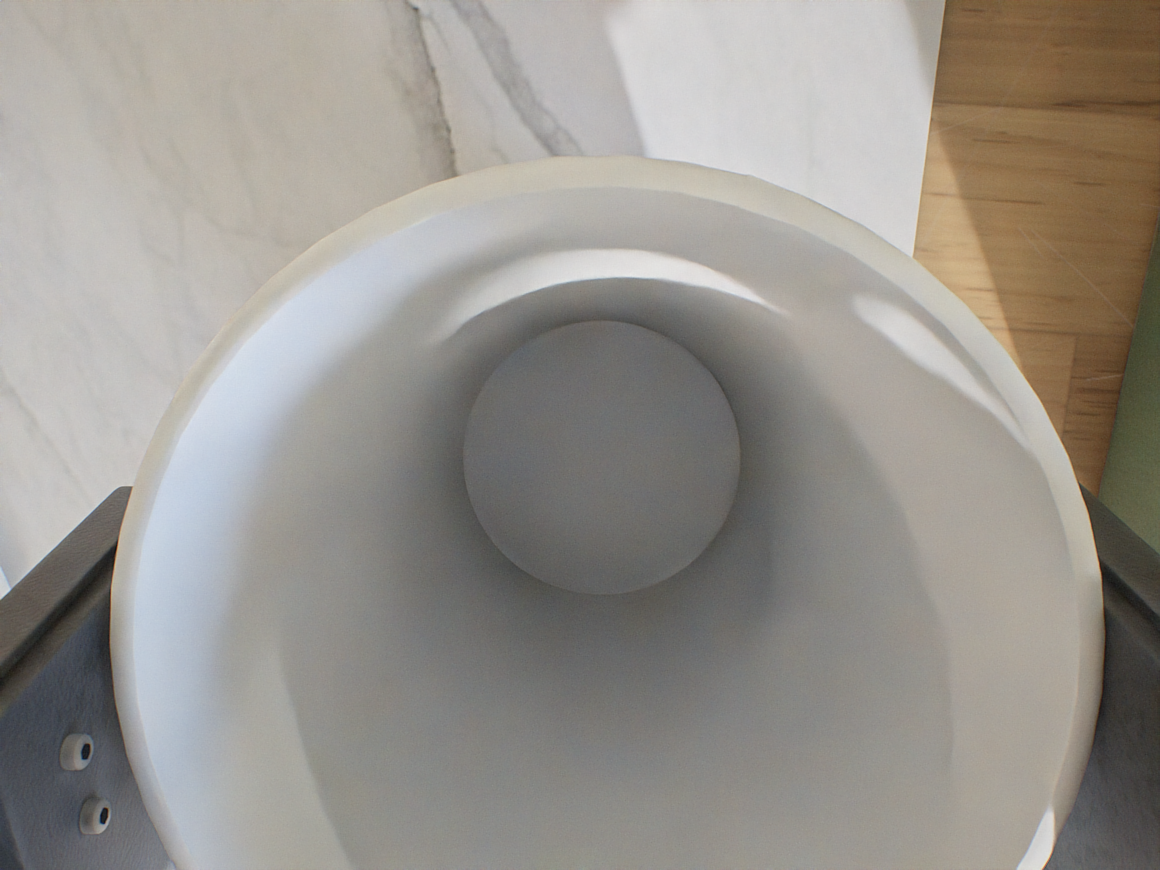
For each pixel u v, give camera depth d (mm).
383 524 135
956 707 91
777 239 75
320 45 175
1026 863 76
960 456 85
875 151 175
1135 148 175
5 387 187
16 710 66
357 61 176
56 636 73
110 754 79
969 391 76
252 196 180
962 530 91
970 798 85
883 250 70
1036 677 80
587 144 176
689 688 141
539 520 180
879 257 70
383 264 78
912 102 173
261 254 181
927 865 86
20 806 67
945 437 86
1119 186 176
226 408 78
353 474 121
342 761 104
